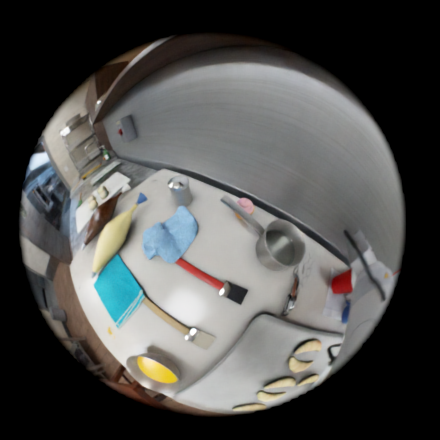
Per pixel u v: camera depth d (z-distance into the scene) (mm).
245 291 225
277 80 71
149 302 201
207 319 196
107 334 117
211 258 278
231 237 311
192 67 93
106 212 293
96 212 264
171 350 140
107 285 205
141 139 454
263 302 214
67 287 601
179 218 339
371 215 95
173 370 86
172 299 218
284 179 263
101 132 640
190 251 287
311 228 303
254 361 118
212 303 217
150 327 170
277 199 326
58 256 578
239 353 139
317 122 100
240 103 165
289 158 212
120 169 635
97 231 275
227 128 242
